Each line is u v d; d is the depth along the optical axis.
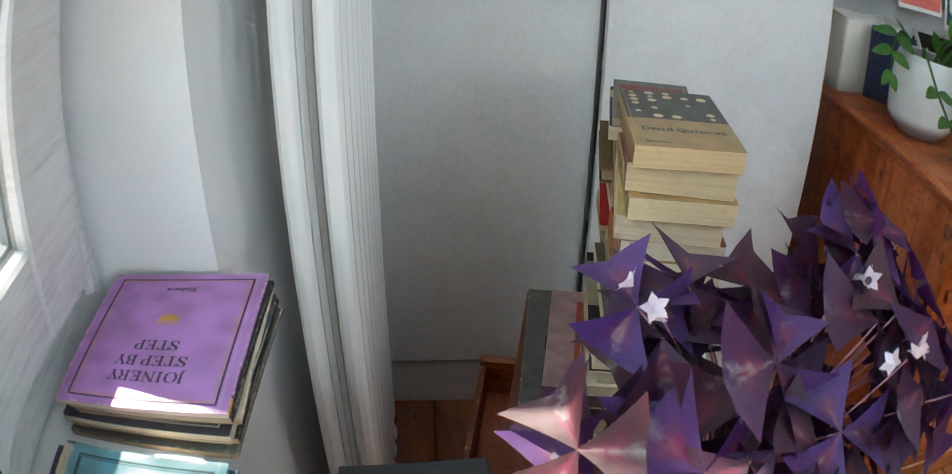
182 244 0.561
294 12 0.605
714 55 1.241
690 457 0.373
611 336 0.432
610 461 0.349
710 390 0.389
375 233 0.941
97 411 0.412
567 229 1.416
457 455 1.464
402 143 1.298
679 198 0.654
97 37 0.466
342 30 0.620
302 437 0.905
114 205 0.538
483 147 1.316
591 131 1.317
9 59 0.333
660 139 0.641
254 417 0.665
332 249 0.680
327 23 0.568
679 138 0.646
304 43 0.630
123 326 0.489
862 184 0.470
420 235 1.395
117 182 0.528
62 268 0.456
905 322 0.416
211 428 0.427
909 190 1.128
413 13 1.182
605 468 0.347
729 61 1.251
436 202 1.363
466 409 1.599
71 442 0.395
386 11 1.176
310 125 0.672
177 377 0.443
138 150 0.517
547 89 1.270
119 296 0.525
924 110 1.123
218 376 0.448
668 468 0.370
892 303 0.419
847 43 1.386
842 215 0.461
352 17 0.670
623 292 0.443
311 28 0.665
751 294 0.469
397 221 1.376
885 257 0.431
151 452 0.423
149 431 0.419
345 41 0.628
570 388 0.375
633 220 0.665
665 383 0.421
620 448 0.350
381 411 0.969
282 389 0.807
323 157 0.633
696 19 1.202
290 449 0.822
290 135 0.614
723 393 0.389
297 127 0.616
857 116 1.300
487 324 1.515
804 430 0.380
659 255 0.691
